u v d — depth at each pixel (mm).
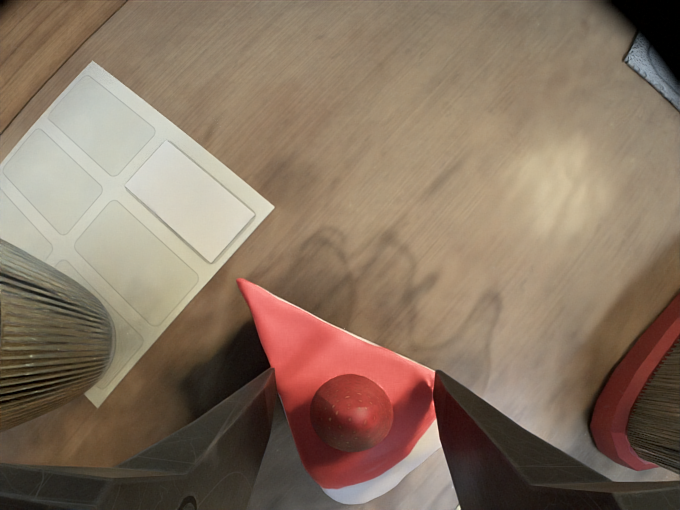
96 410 201
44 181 214
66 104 218
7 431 204
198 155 207
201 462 78
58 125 217
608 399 171
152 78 215
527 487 66
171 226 204
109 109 215
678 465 128
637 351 173
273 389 124
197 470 77
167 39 217
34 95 222
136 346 201
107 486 52
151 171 208
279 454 192
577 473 67
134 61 218
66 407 202
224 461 88
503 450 76
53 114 218
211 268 201
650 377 159
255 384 113
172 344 201
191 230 203
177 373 199
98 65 218
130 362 201
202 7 217
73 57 222
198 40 215
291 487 190
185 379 199
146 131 211
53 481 53
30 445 202
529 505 65
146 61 217
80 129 215
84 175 212
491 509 80
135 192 208
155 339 201
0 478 53
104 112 215
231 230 202
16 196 215
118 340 202
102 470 65
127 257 205
